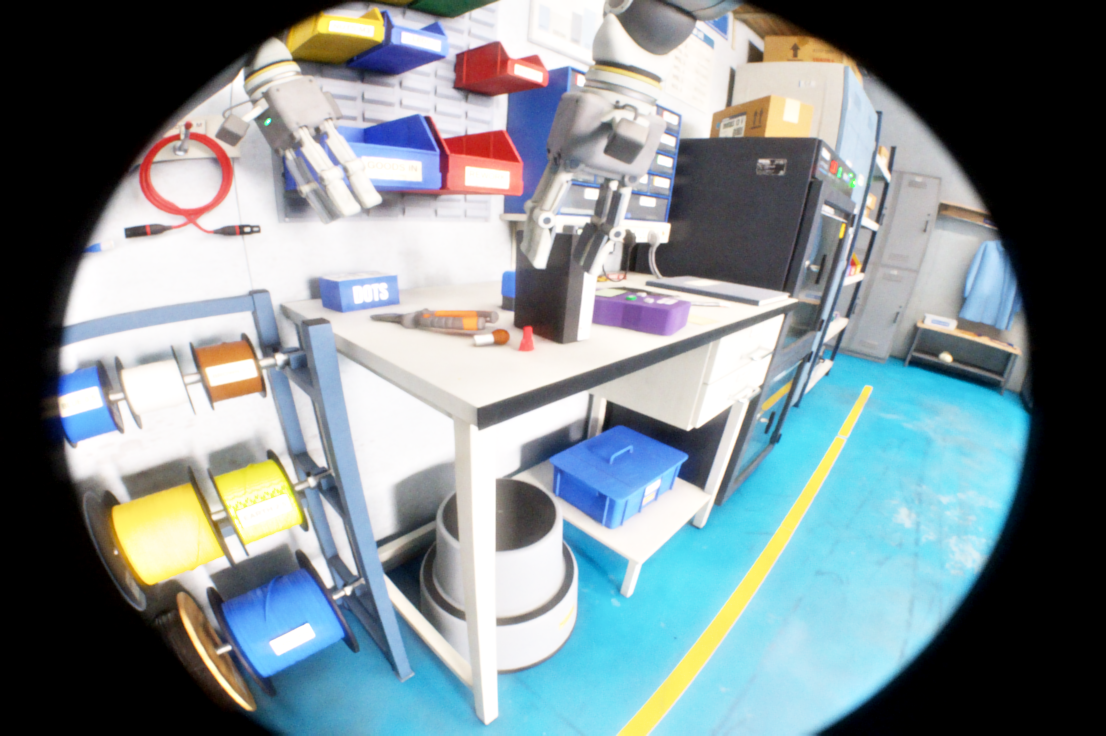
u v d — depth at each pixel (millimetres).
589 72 297
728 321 717
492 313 562
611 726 779
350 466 567
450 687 848
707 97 1375
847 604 1081
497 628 823
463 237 927
